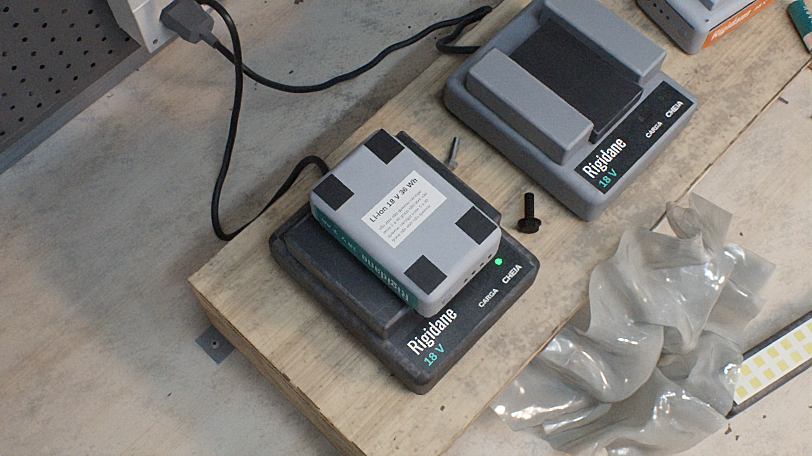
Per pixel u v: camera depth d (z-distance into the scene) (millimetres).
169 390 799
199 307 829
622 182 711
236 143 896
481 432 788
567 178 708
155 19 815
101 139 896
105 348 814
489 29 813
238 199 872
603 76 723
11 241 853
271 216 740
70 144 893
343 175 627
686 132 774
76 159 887
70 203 869
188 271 843
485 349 698
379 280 642
